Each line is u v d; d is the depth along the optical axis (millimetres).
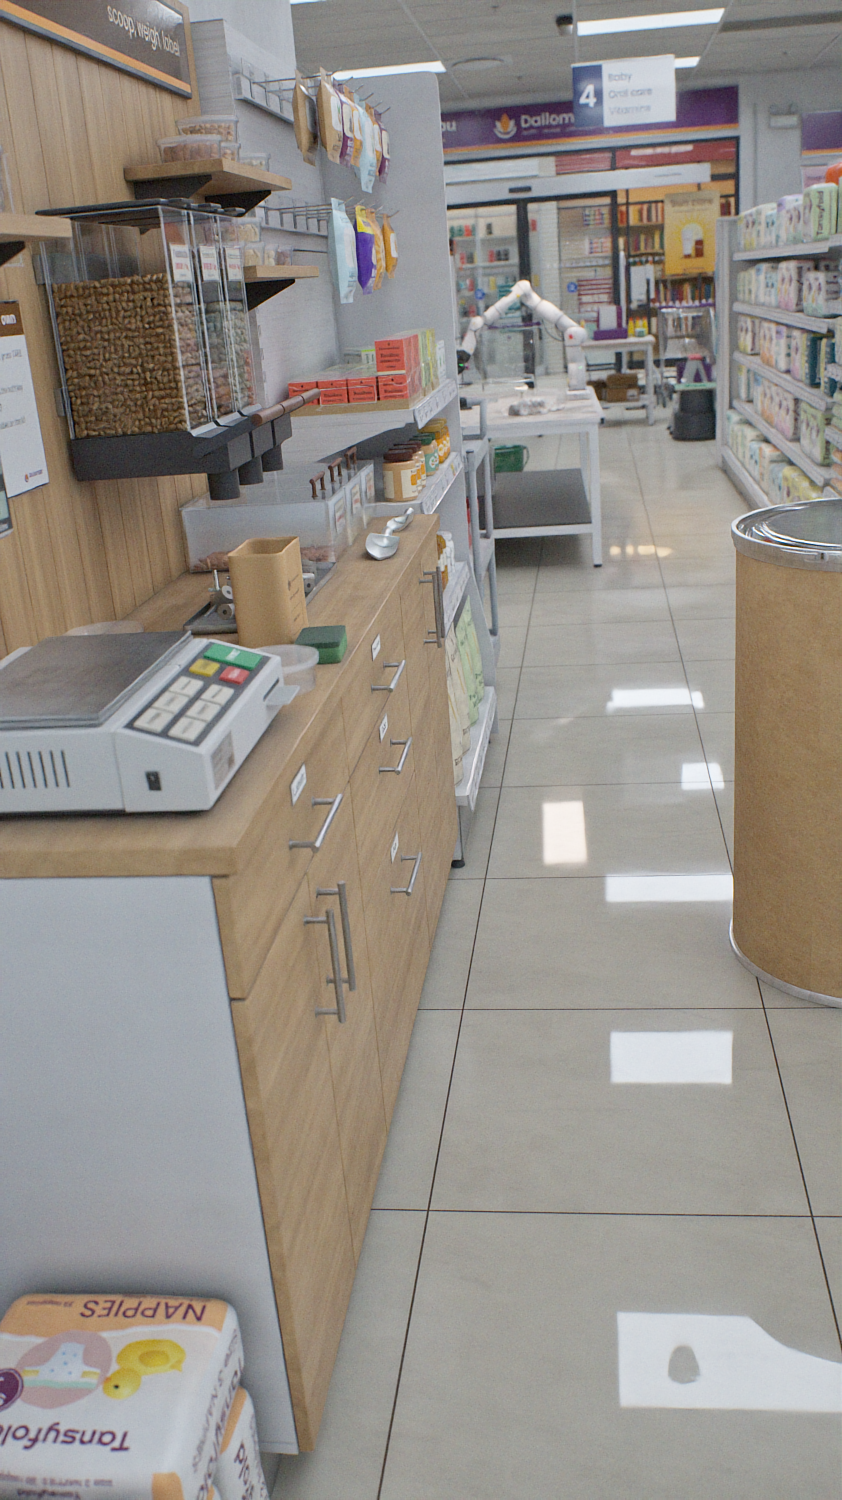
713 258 14120
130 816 1310
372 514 2887
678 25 10385
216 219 2071
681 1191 2025
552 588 5986
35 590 1811
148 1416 1239
